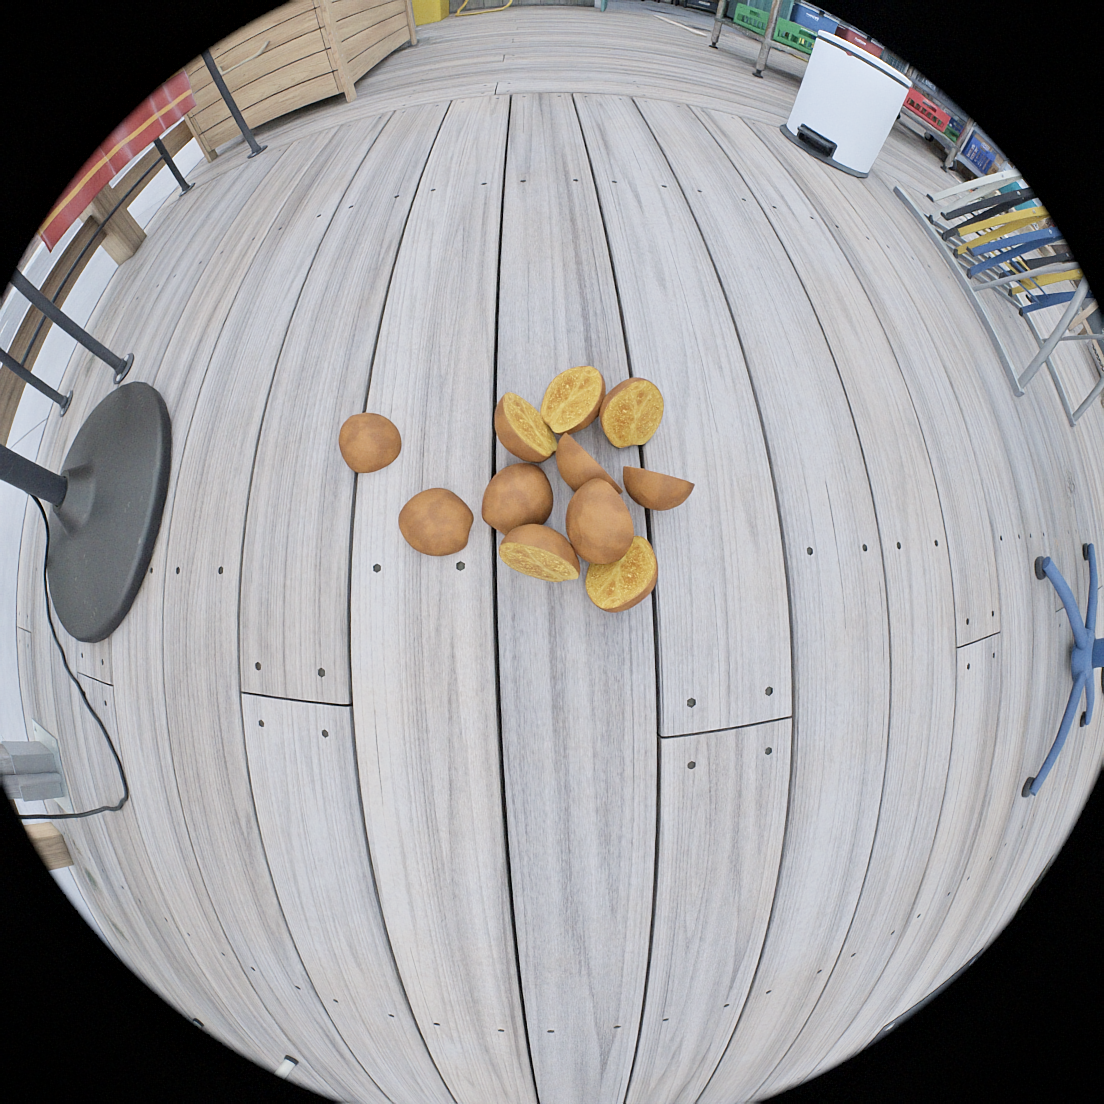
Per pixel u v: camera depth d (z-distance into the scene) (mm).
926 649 386
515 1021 289
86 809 312
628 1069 250
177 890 304
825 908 317
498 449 435
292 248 518
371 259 501
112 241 488
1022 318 558
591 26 964
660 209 523
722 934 320
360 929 321
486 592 405
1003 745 344
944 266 553
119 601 369
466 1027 283
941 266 551
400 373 456
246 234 541
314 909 324
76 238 331
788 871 336
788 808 361
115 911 248
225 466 436
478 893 340
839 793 355
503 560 389
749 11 524
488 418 442
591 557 366
